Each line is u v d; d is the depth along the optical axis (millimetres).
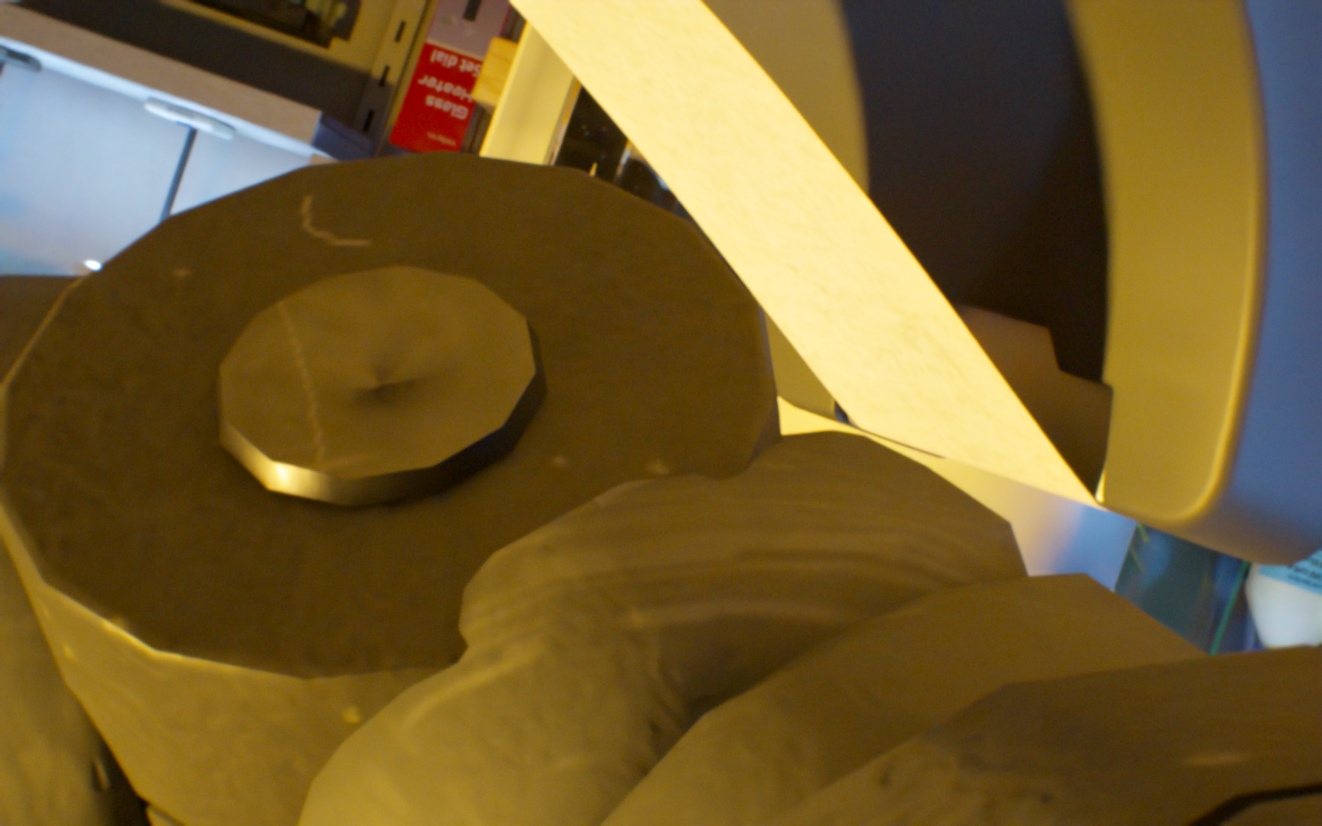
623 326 65
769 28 191
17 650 63
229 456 63
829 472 62
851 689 57
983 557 61
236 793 61
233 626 60
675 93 171
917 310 175
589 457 62
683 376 63
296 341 64
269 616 60
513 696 58
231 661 59
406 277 65
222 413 63
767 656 58
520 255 66
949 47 179
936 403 184
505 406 62
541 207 67
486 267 66
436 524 61
